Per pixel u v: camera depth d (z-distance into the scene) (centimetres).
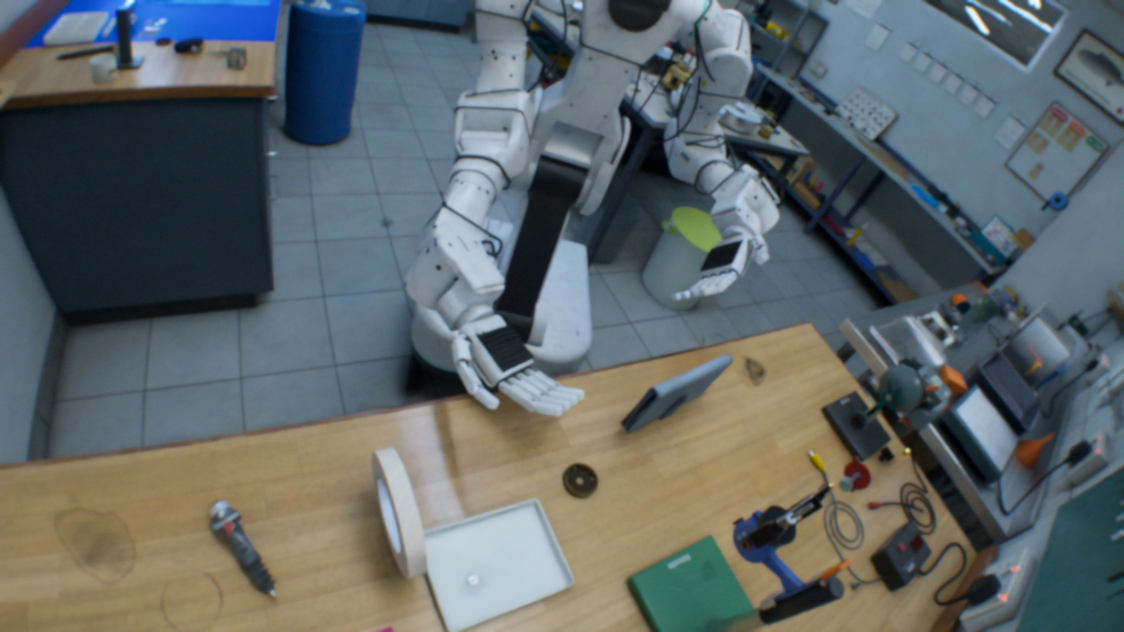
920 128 312.4
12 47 69.8
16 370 79.4
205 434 113.5
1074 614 34.1
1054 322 115.5
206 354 128.6
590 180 109.4
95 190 91.0
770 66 396.0
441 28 382.2
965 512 115.3
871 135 335.6
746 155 430.7
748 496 68.3
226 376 127.2
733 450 73.6
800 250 330.5
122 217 100.1
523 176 105.6
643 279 233.1
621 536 57.4
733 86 91.1
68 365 104.9
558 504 57.6
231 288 135.3
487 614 45.4
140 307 122.4
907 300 310.0
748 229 80.9
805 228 354.3
